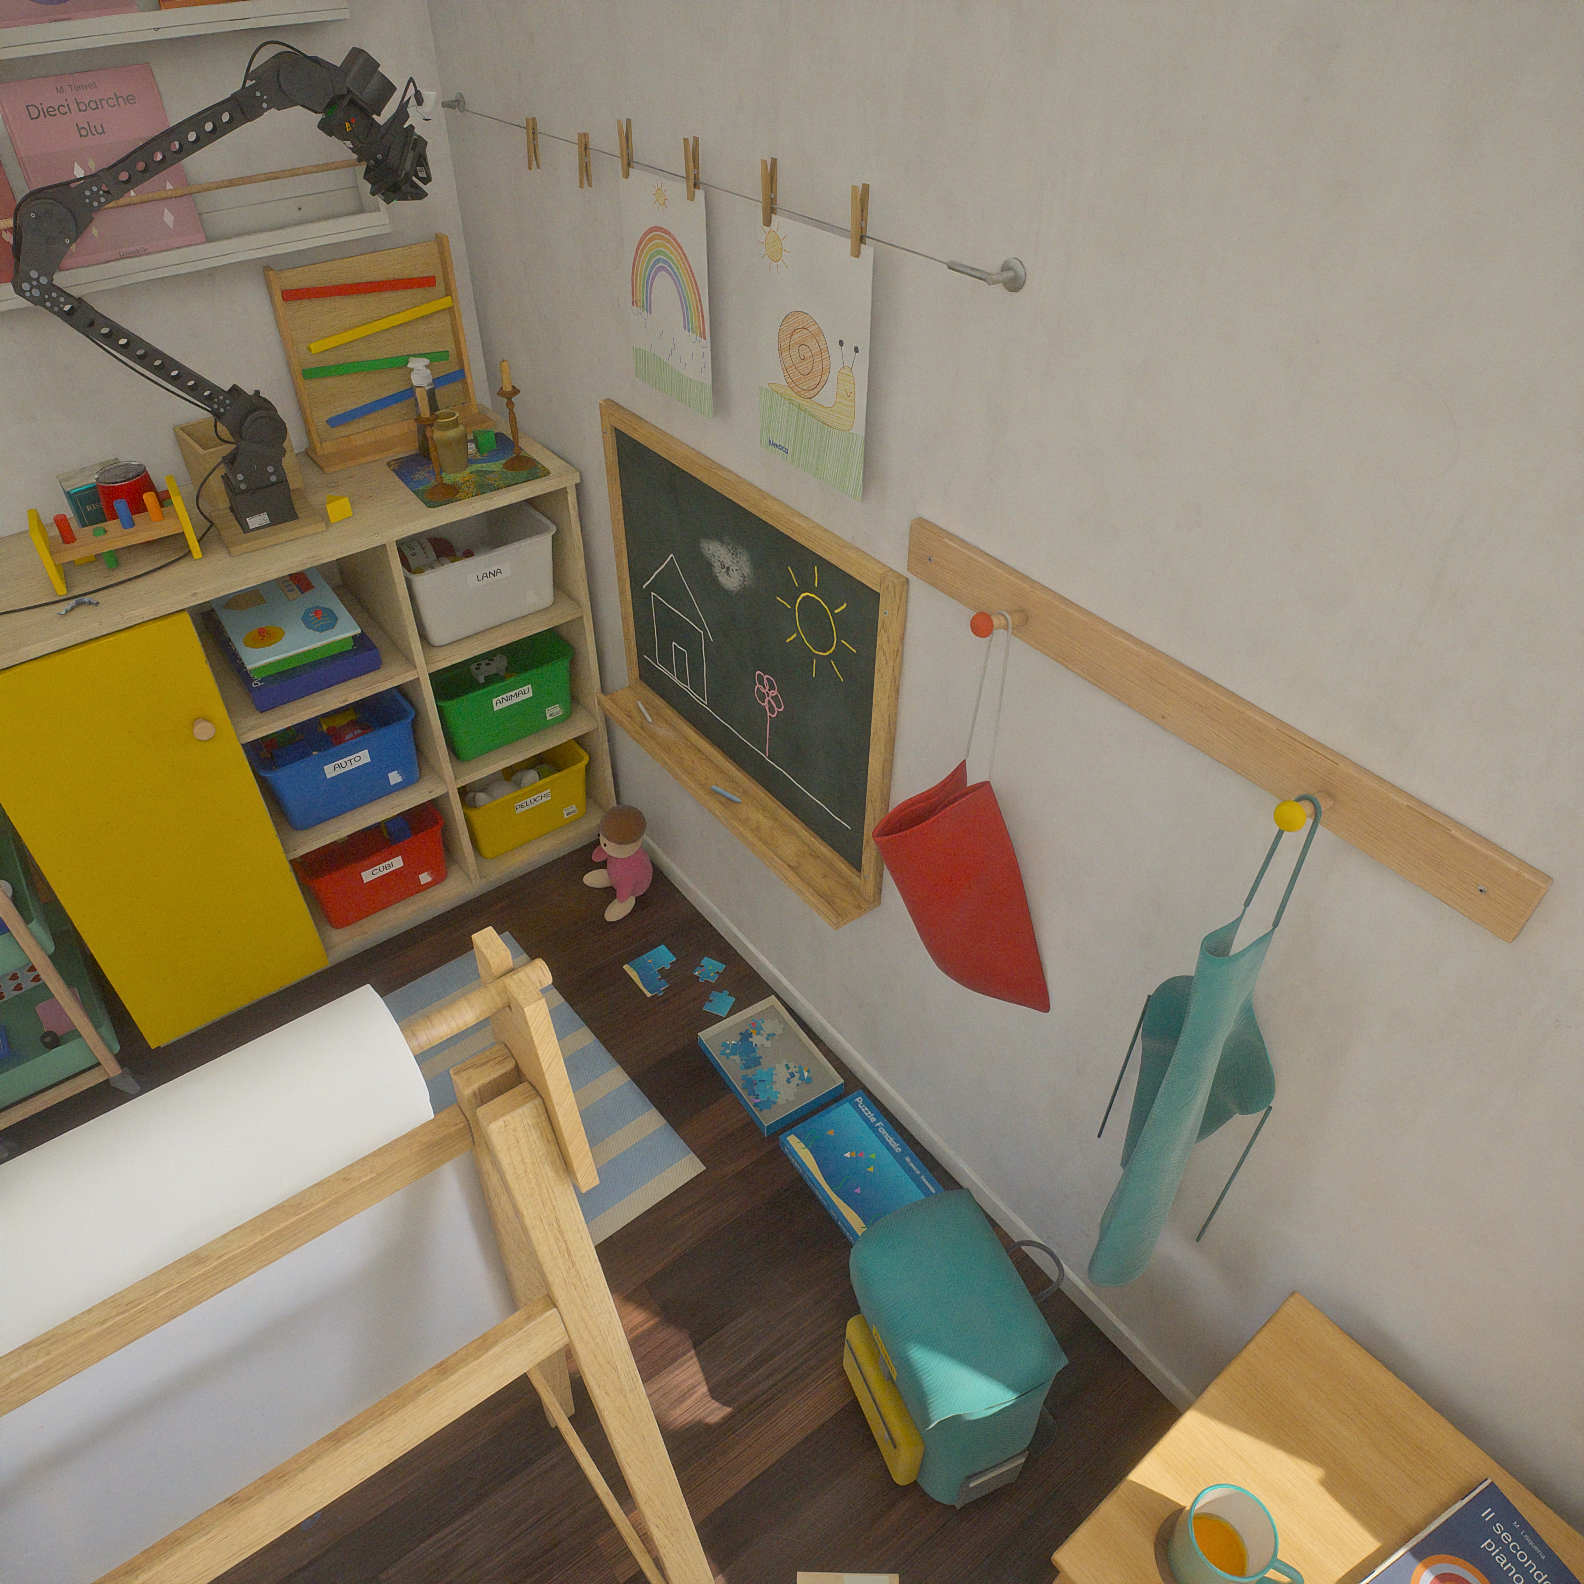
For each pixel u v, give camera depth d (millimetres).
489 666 2447
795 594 1582
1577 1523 1091
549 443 2084
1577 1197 953
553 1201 744
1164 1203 1285
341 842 2450
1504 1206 1022
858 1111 2000
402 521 1826
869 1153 1936
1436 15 684
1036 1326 1365
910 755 1534
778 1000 2230
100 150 1586
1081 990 1433
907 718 1504
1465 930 945
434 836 2266
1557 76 646
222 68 1649
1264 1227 1323
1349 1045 1104
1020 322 1074
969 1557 1490
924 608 1378
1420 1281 1148
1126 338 984
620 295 1659
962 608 1320
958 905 1426
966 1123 1836
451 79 1813
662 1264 1813
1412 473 827
